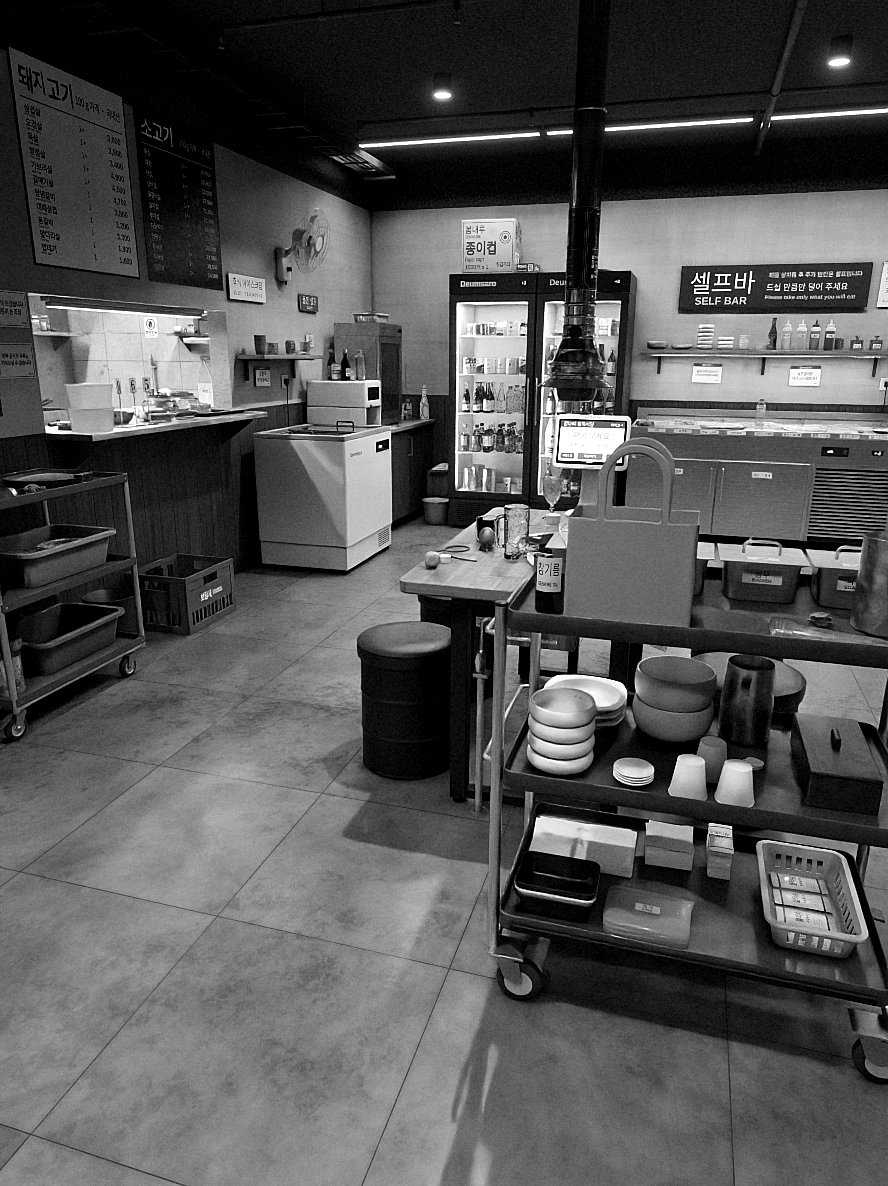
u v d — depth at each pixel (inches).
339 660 142.43
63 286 136.27
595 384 97.01
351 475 192.64
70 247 136.84
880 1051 59.22
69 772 103.95
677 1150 55.17
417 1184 52.78
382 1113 57.68
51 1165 53.83
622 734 69.90
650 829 75.16
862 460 209.64
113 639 133.68
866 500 211.93
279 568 202.64
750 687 66.55
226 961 71.95
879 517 212.14
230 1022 65.41
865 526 213.84
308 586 187.27
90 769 104.73
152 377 293.75
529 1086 59.90
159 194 157.73
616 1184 52.88
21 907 78.71
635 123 202.33
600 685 74.17
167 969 70.96
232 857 86.74
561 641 85.92
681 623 56.29
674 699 65.97
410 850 88.20
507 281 226.27
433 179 248.88
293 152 206.72
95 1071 60.87
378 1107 58.14
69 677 119.18
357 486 196.75
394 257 258.73
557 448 123.16
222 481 188.24
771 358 235.41
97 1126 56.56
